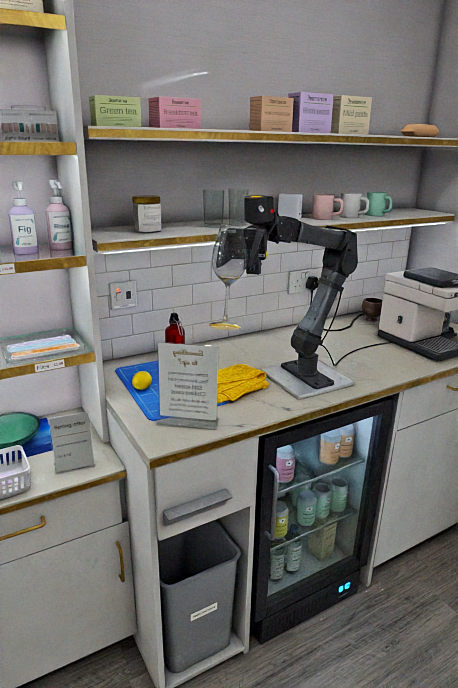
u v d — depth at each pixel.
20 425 1.502
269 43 1.581
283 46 1.608
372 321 2.065
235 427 1.276
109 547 1.428
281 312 1.962
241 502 1.356
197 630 1.499
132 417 1.314
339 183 1.910
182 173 1.582
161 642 1.410
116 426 1.364
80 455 1.338
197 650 1.537
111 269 1.557
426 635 1.706
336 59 1.722
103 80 1.376
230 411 1.352
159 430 1.257
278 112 1.503
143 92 1.440
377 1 1.726
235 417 1.323
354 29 1.718
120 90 1.407
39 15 1.038
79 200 1.221
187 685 1.536
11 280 1.418
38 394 1.573
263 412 1.350
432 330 1.805
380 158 1.971
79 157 1.169
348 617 1.771
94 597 1.463
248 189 1.721
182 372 1.247
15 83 1.262
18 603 1.336
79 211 1.240
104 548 1.420
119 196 1.507
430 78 1.963
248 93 1.603
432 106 2.000
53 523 1.307
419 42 1.877
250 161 1.688
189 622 1.465
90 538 1.384
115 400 1.400
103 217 1.504
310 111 1.561
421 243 2.166
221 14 1.476
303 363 1.504
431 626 1.739
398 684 1.546
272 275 1.879
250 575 1.510
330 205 1.710
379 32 1.773
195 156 1.585
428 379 1.598
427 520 1.959
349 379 1.521
